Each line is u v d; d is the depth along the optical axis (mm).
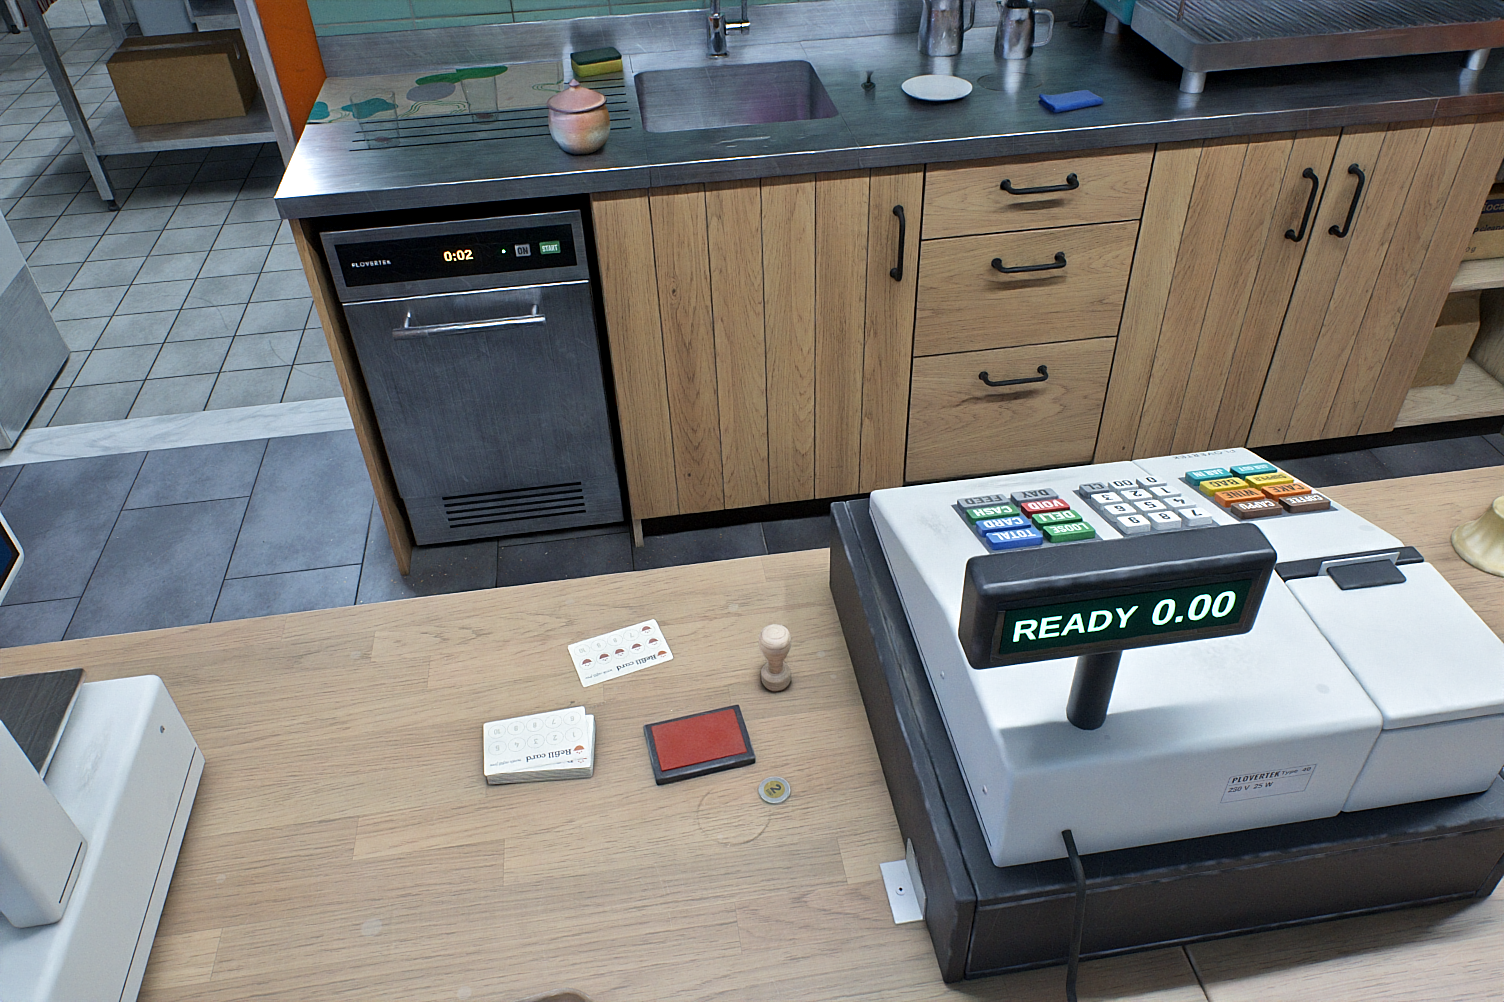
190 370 3164
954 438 2448
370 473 2297
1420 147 2169
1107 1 2322
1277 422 2561
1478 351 2812
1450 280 2382
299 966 800
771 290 2151
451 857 866
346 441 2878
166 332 3332
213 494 2722
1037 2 2461
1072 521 880
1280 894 766
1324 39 2052
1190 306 2322
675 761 917
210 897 844
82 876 727
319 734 963
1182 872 727
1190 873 730
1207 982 773
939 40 2313
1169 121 2032
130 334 3329
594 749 942
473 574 2476
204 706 990
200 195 4093
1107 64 2271
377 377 2195
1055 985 774
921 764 792
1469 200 2262
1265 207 2201
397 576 2477
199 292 3519
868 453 2438
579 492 2484
